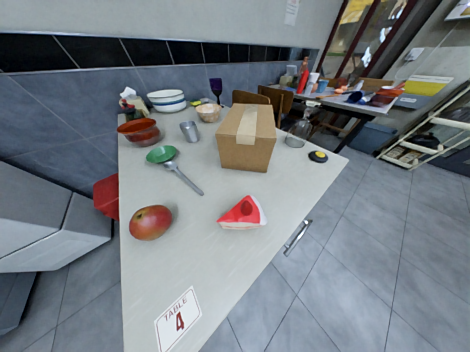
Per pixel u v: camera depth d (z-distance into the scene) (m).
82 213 0.736
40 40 0.447
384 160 1.474
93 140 0.711
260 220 0.191
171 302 0.160
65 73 0.523
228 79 1.024
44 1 0.415
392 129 1.403
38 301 0.620
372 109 0.743
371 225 0.906
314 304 0.616
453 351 0.506
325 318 0.582
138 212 0.186
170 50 0.693
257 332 0.553
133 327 0.145
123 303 0.159
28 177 0.583
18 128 0.526
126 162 0.379
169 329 0.144
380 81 1.213
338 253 0.778
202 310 0.155
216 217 0.247
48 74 0.498
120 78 0.635
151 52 0.651
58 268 0.698
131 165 0.368
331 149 1.656
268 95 1.047
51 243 0.594
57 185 0.691
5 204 0.464
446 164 1.318
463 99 1.507
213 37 0.791
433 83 1.072
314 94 1.041
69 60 0.510
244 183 0.314
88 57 0.536
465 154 1.200
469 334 0.537
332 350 0.516
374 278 0.687
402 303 0.614
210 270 0.185
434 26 0.966
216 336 0.545
